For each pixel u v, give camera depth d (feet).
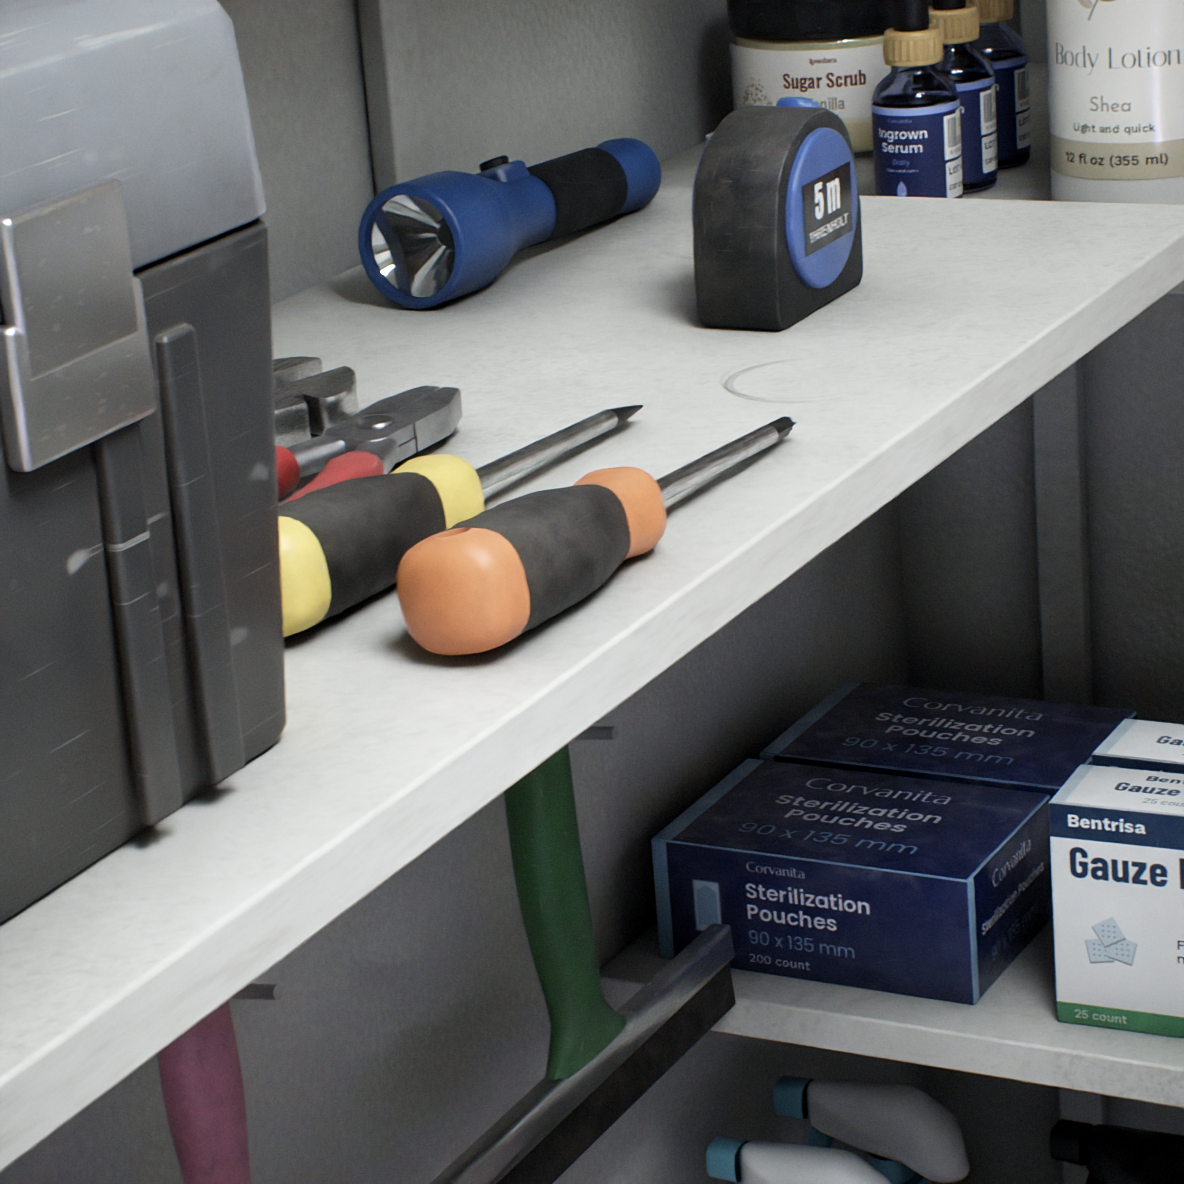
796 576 5.538
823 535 3.168
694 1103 5.359
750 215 3.687
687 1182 5.361
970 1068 4.741
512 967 4.789
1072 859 4.652
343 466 3.176
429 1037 4.597
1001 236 4.068
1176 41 4.255
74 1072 2.190
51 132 2.288
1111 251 3.954
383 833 2.505
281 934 2.393
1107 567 5.752
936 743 5.242
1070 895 4.671
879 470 3.272
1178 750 4.776
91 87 2.324
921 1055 4.771
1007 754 5.178
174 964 2.279
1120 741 4.823
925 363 3.553
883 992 4.870
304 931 2.420
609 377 3.595
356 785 2.544
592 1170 5.064
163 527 2.446
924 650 5.963
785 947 4.923
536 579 2.779
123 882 2.403
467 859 4.648
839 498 3.193
